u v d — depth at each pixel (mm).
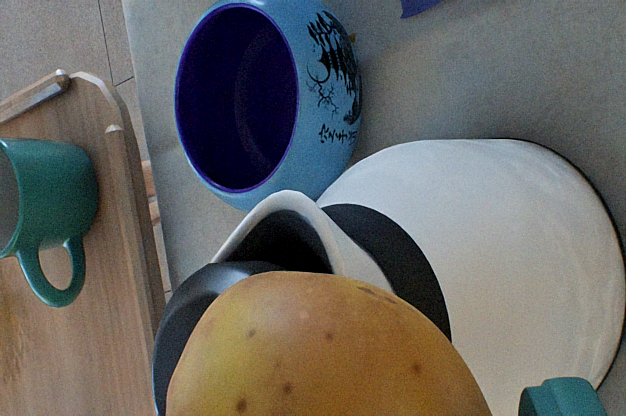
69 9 1749
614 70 446
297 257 323
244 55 559
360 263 296
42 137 659
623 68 444
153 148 620
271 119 555
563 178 421
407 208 338
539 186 390
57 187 593
